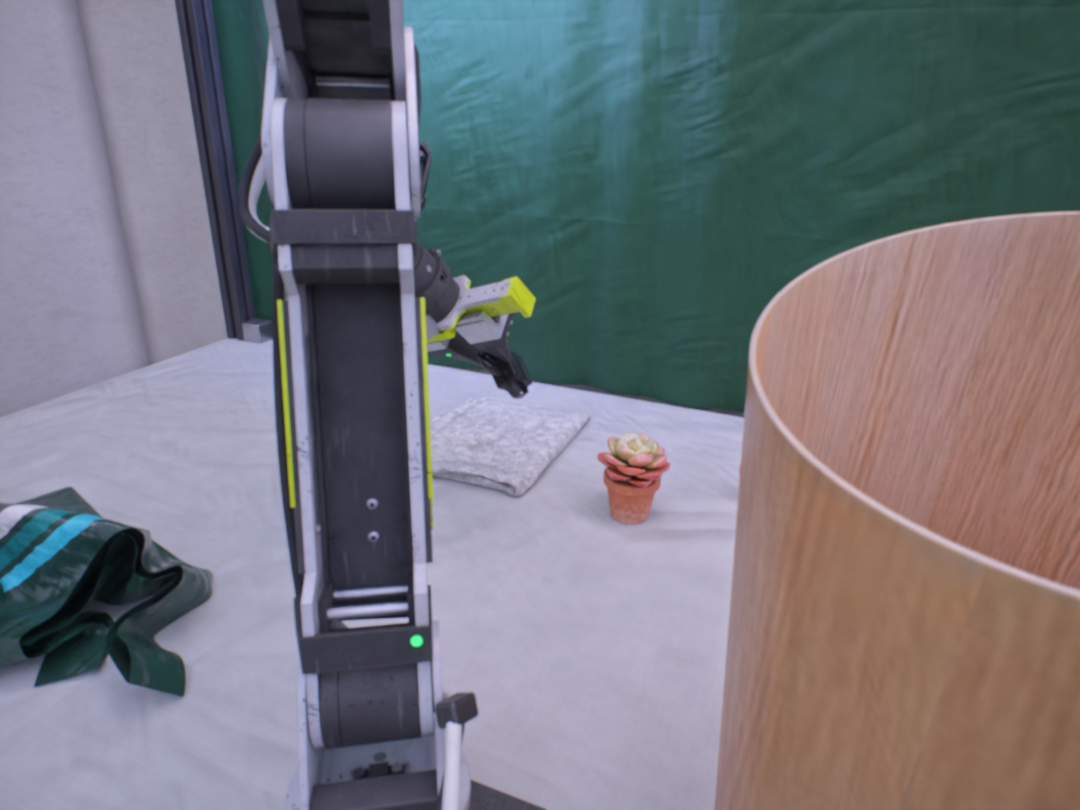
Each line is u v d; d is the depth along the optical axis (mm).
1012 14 767
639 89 937
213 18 1134
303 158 305
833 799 242
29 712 504
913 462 395
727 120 904
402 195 313
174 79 1268
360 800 332
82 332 1409
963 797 201
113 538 568
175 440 918
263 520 745
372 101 320
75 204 1353
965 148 824
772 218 942
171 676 519
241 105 1196
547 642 583
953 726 196
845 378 370
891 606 201
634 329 1064
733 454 918
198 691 526
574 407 1053
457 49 1011
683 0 885
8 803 438
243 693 525
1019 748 185
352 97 433
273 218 303
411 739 384
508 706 519
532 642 583
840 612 219
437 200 1104
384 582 377
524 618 610
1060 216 342
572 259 1063
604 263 1051
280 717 505
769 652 262
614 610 623
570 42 949
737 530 298
